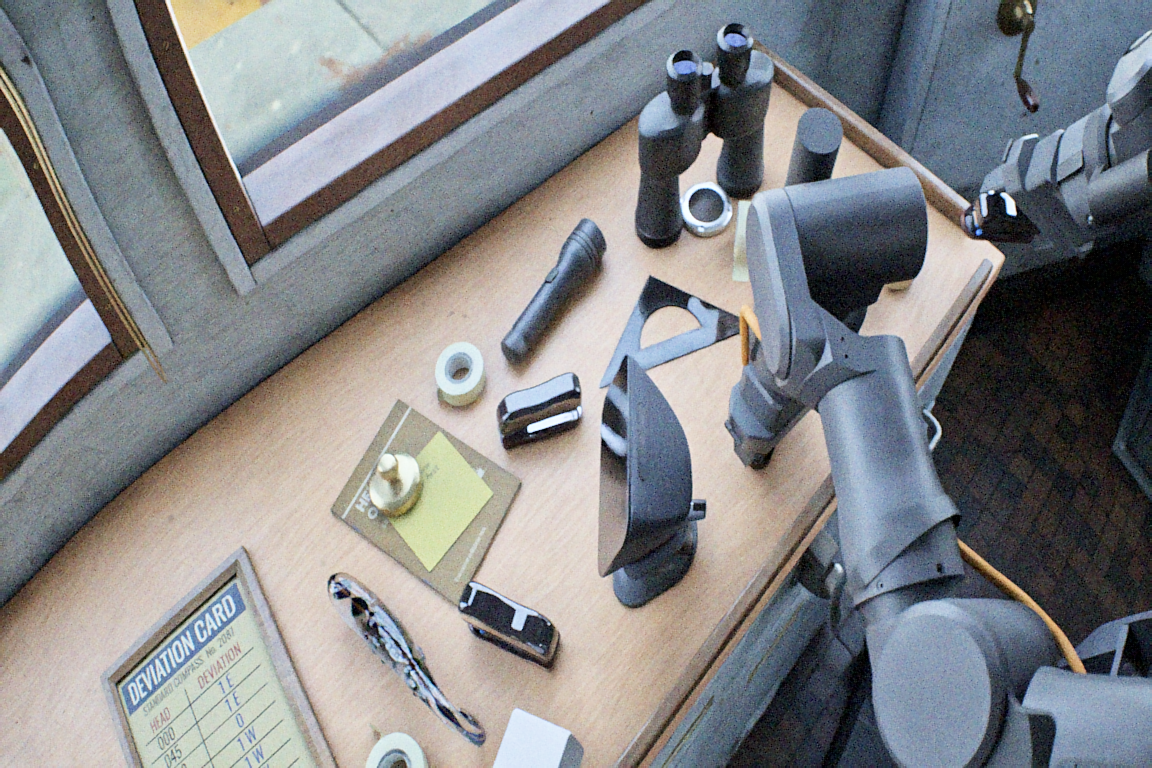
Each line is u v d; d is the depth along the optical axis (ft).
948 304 2.816
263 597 2.434
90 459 2.510
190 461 2.713
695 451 2.612
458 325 2.907
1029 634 1.378
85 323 2.356
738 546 2.454
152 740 2.254
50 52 1.679
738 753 4.974
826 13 3.859
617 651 2.330
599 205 3.133
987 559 5.428
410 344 2.881
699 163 3.201
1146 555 5.272
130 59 1.867
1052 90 4.274
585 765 2.193
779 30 3.689
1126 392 5.926
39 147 1.780
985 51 3.963
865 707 4.444
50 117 1.755
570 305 2.918
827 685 5.127
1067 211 2.244
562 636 2.360
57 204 1.923
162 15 1.877
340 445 2.706
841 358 1.592
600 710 2.258
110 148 1.992
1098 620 5.120
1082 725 1.122
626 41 3.079
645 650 2.326
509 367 2.809
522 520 2.538
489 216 3.138
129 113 1.980
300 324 2.829
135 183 2.112
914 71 4.030
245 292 2.558
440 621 2.404
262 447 2.721
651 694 2.269
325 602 2.454
